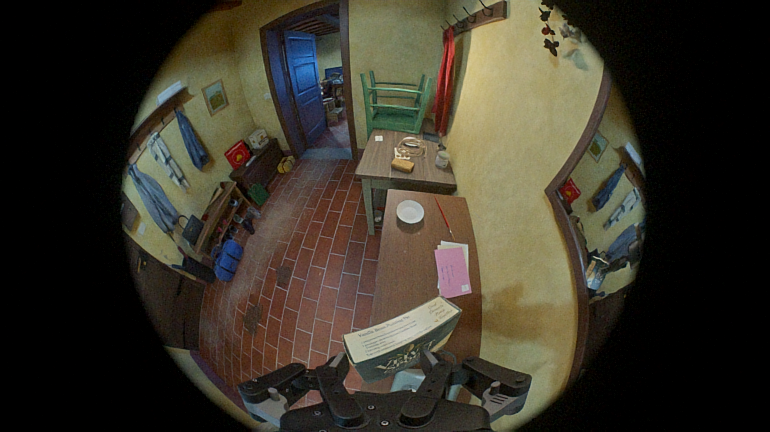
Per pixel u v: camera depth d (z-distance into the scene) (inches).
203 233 30.31
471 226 22.04
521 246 10.85
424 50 34.77
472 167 23.82
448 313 4.26
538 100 6.95
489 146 18.04
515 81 9.19
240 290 35.59
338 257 49.37
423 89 48.54
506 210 14.27
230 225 49.81
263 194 61.50
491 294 13.60
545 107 6.38
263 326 29.55
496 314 11.21
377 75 45.79
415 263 18.67
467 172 25.84
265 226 54.95
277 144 72.52
